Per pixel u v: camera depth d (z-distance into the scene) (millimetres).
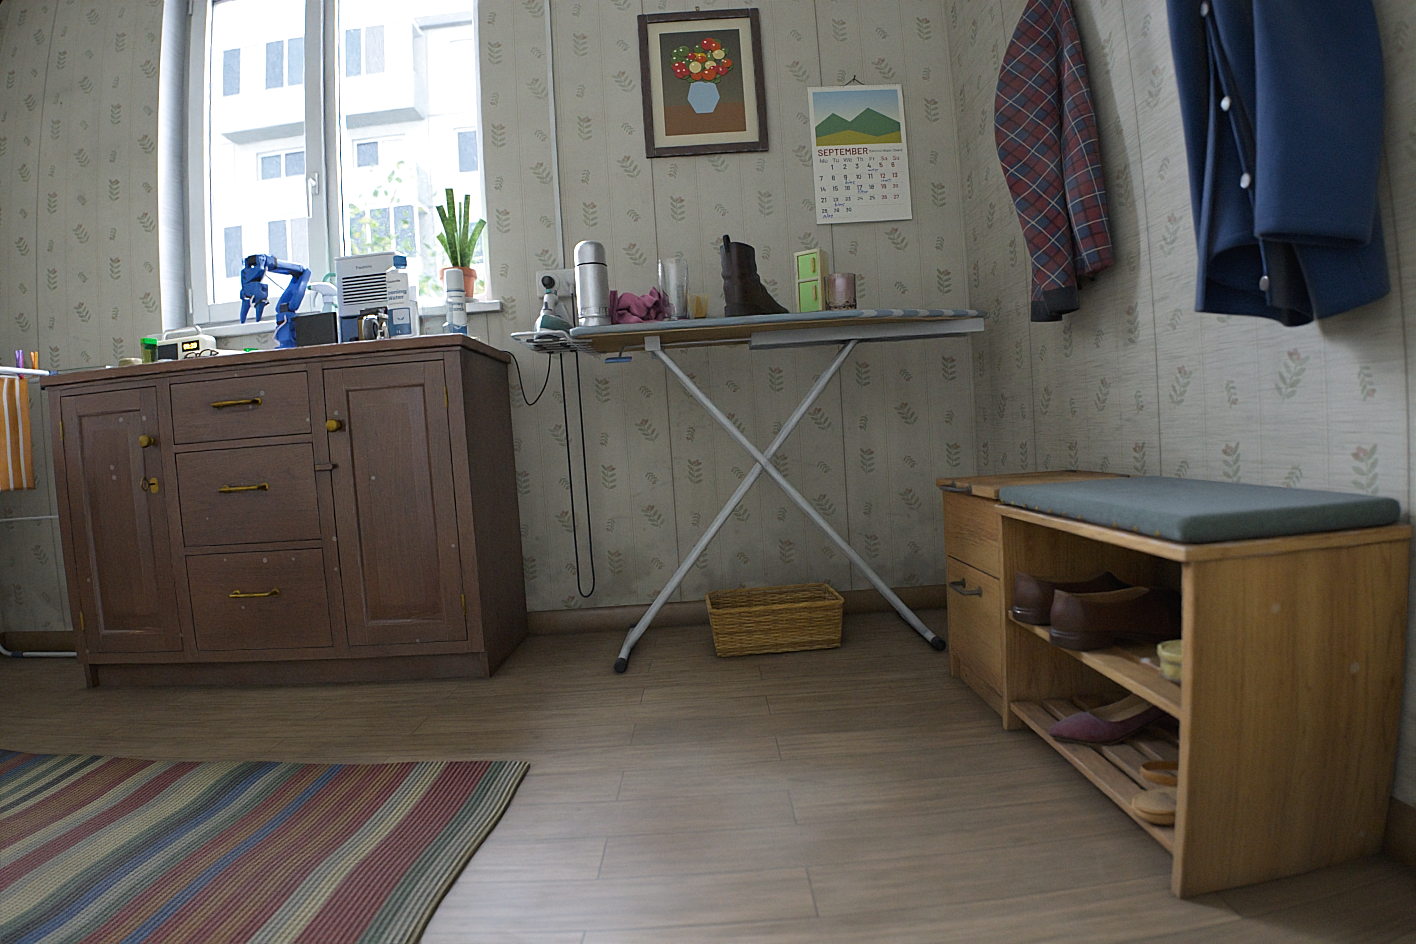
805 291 2024
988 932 767
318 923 829
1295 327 938
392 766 1292
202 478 1773
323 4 2243
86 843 993
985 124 1954
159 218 2171
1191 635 758
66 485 1770
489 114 2161
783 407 2219
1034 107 1403
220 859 973
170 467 1769
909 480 2235
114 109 2144
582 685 1728
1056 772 1127
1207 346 1137
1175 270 1202
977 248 2102
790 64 2160
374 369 1761
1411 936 604
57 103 2139
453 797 1165
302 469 1773
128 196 2162
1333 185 717
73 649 2232
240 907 857
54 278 2175
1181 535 761
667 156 2162
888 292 2202
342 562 1787
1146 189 1259
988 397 2107
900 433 2226
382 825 1081
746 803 1115
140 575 1787
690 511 2235
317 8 2230
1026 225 1416
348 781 1232
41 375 1912
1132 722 1097
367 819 1101
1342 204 716
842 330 1888
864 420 2223
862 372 2215
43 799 1130
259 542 1801
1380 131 695
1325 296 784
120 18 2125
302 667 1847
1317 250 778
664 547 2241
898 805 1073
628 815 1099
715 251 2191
